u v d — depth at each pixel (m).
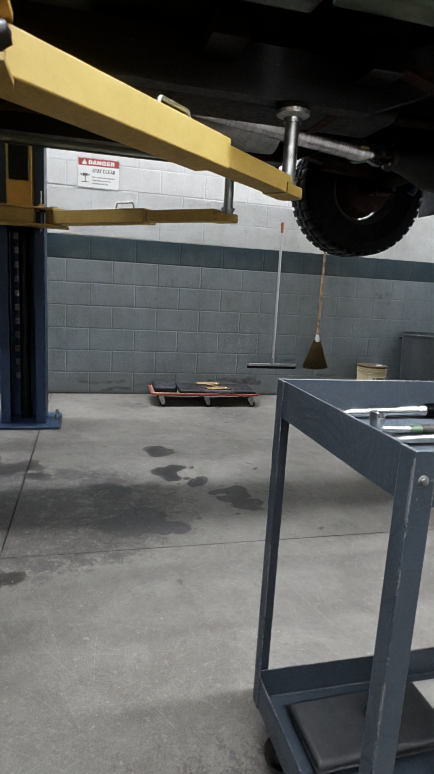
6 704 1.303
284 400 1.024
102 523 2.298
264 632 1.163
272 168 1.727
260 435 3.816
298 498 2.701
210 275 4.937
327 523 2.429
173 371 5.036
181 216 2.853
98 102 1.050
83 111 1.047
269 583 1.140
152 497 2.607
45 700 1.323
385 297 5.423
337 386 1.081
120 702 1.330
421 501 0.625
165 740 1.227
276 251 5.045
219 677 1.435
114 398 4.731
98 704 1.320
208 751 1.205
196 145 1.341
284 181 1.812
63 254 4.586
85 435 3.569
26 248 3.631
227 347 5.118
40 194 3.381
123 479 2.820
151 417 4.144
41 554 2.014
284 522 2.413
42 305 3.594
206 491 2.722
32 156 3.410
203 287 4.943
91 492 2.624
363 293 5.354
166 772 1.147
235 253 4.952
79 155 4.460
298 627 1.667
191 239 4.827
